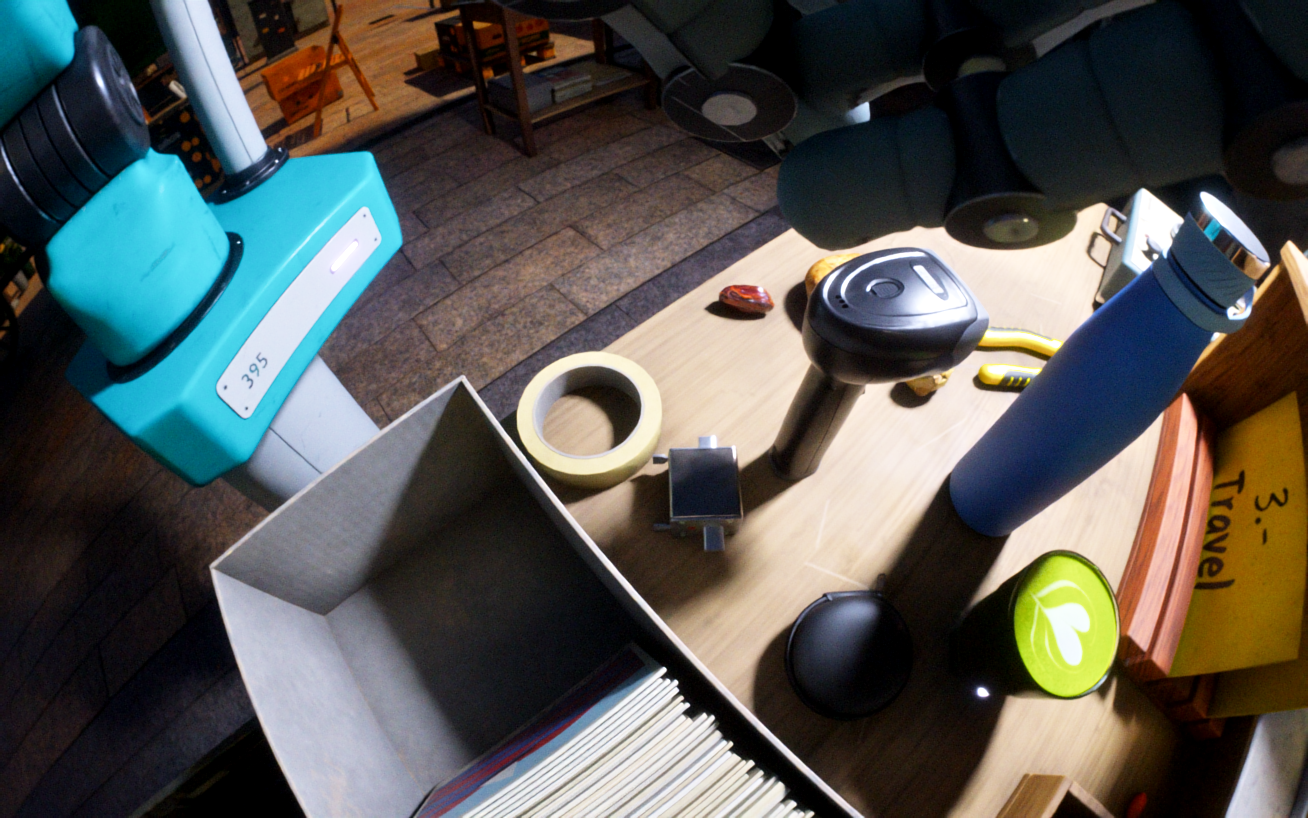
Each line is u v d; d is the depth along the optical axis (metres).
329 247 0.303
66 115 0.095
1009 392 0.387
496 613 0.285
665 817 0.144
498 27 2.443
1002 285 0.468
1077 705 0.238
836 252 0.481
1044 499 0.251
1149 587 0.245
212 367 0.225
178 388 0.207
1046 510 0.324
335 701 0.212
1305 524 0.155
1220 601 0.206
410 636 0.273
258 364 0.263
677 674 0.268
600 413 0.372
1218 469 0.293
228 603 0.175
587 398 0.379
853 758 0.239
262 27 4.181
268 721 0.146
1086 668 0.181
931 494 0.335
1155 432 0.363
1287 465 0.200
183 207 0.209
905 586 0.298
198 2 0.189
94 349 0.231
